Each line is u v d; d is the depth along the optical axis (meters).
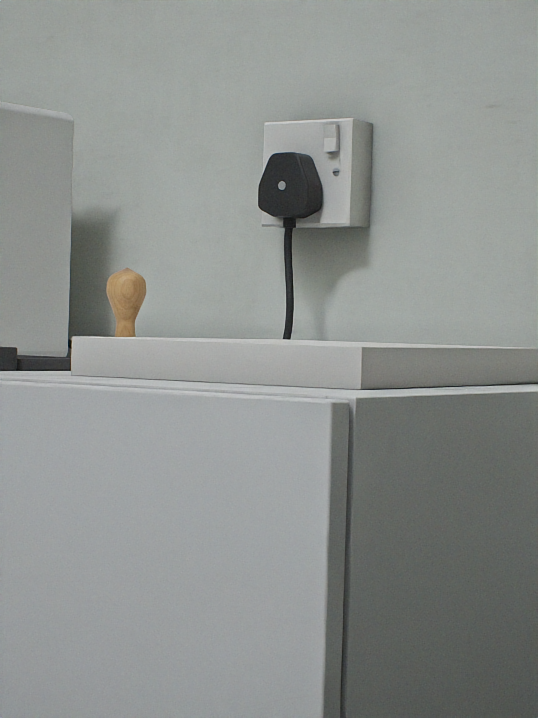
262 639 0.904
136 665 0.952
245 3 1.484
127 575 0.955
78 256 1.590
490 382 1.144
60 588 0.983
